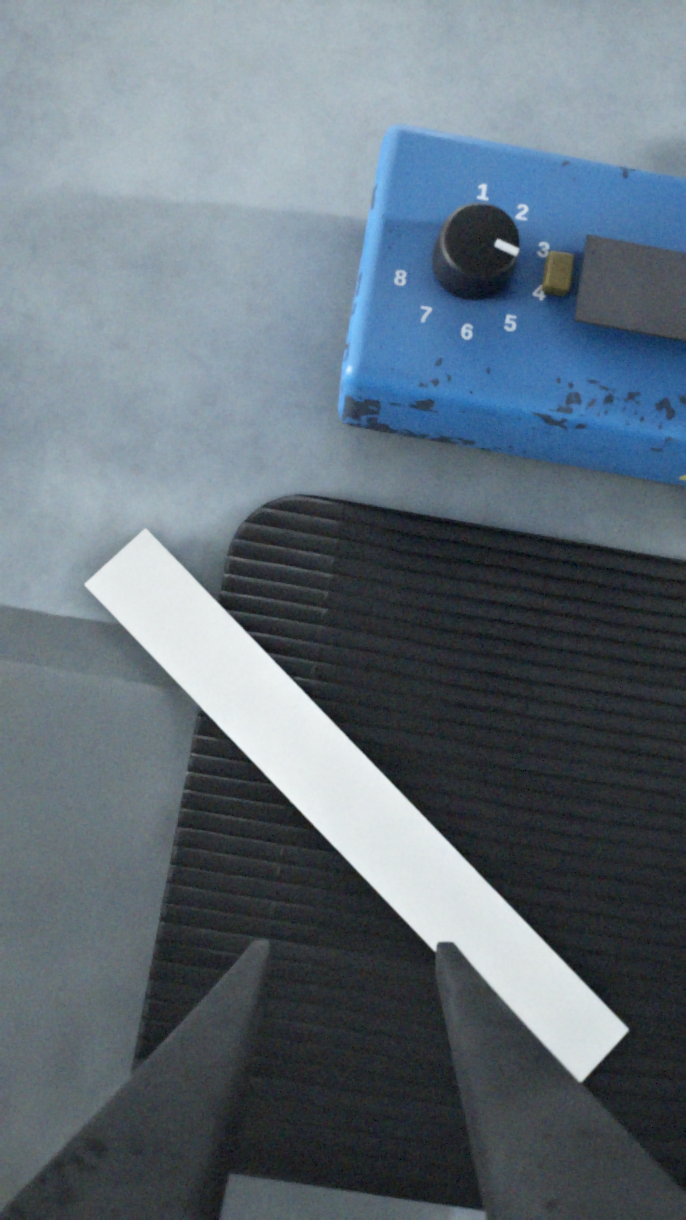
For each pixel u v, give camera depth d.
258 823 0.278
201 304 0.299
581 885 0.282
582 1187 0.090
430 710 0.285
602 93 0.315
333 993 0.274
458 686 0.286
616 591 0.292
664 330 0.239
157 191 0.302
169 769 0.282
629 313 0.239
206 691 0.281
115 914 0.276
